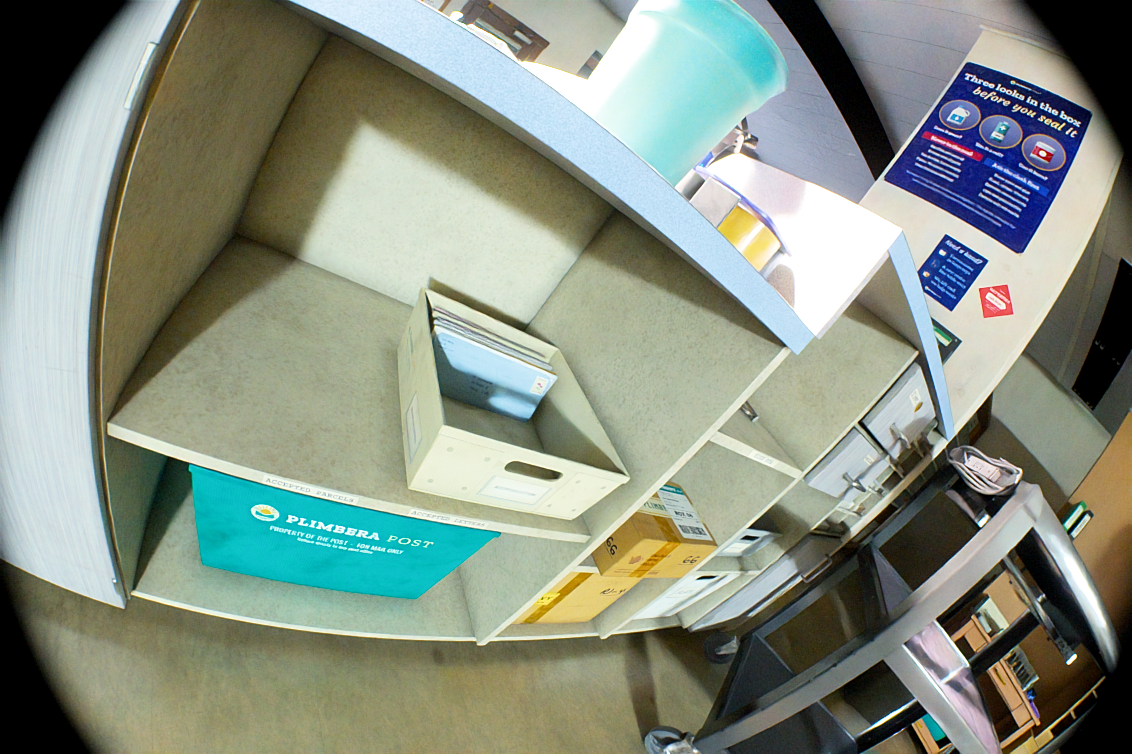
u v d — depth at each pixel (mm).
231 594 559
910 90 2054
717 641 1344
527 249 898
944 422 960
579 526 678
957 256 1190
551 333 936
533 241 891
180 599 483
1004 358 1010
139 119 158
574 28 4239
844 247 489
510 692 866
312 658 655
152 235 268
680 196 324
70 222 155
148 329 348
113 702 320
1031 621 801
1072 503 1517
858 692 1578
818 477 794
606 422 731
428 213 777
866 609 780
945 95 1249
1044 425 3080
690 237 352
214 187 394
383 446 541
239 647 570
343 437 505
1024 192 975
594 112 319
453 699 773
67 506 269
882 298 629
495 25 3964
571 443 735
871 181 3803
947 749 1380
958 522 3637
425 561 709
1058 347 2655
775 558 1118
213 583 548
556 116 256
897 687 1493
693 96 298
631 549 691
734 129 528
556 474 732
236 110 326
